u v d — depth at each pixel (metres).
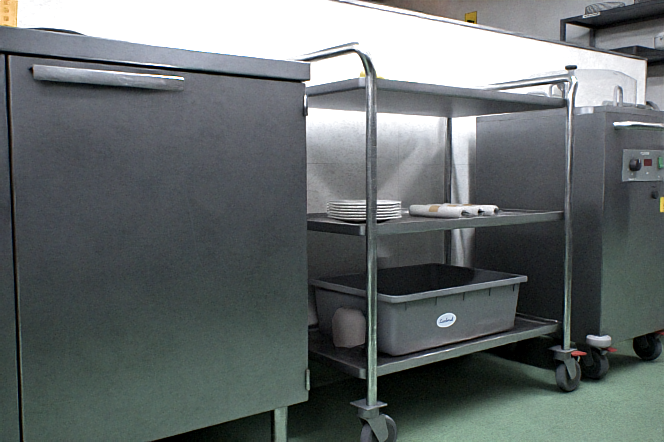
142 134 1.227
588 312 2.072
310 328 1.961
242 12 1.850
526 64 2.629
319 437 1.671
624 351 2.458
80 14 1.587
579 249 2.087
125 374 1.232
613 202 2.050
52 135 1.132
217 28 1.806
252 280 1.388
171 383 1.289
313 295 2.052
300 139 1.443
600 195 2.022
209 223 1.320
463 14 6.194
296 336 1.464
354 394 1.994
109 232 1.200
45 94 1.122
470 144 2.454
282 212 1.424
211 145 1.314
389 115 2.203
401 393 2.001
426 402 1.922
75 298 1.170
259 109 1.376
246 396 1.394
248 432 1.706
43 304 1.138
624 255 2.106
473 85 2.447
